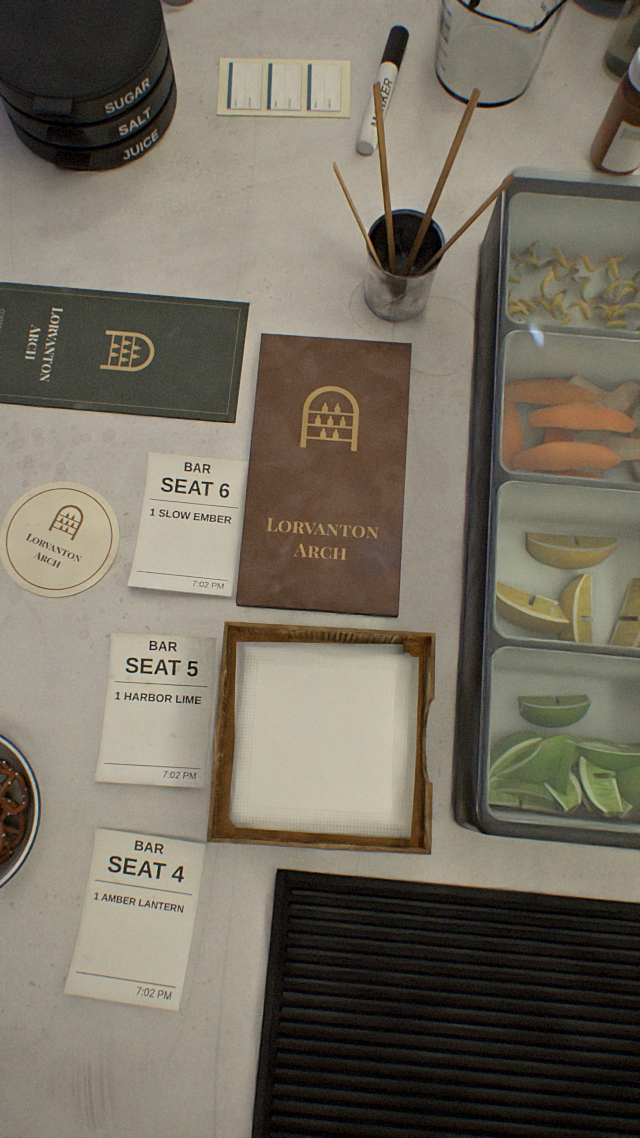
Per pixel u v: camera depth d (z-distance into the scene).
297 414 0.684
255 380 0.701
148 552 0.663
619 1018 0.585
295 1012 0.584
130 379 0.698
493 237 0.670
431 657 0.594
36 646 0.647
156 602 0.656
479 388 0.672
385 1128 0.562
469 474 0.682
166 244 0.731
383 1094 0.567
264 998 0.589
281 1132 0.561
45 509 0.671
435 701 0.639
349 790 0.604
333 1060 0.572
